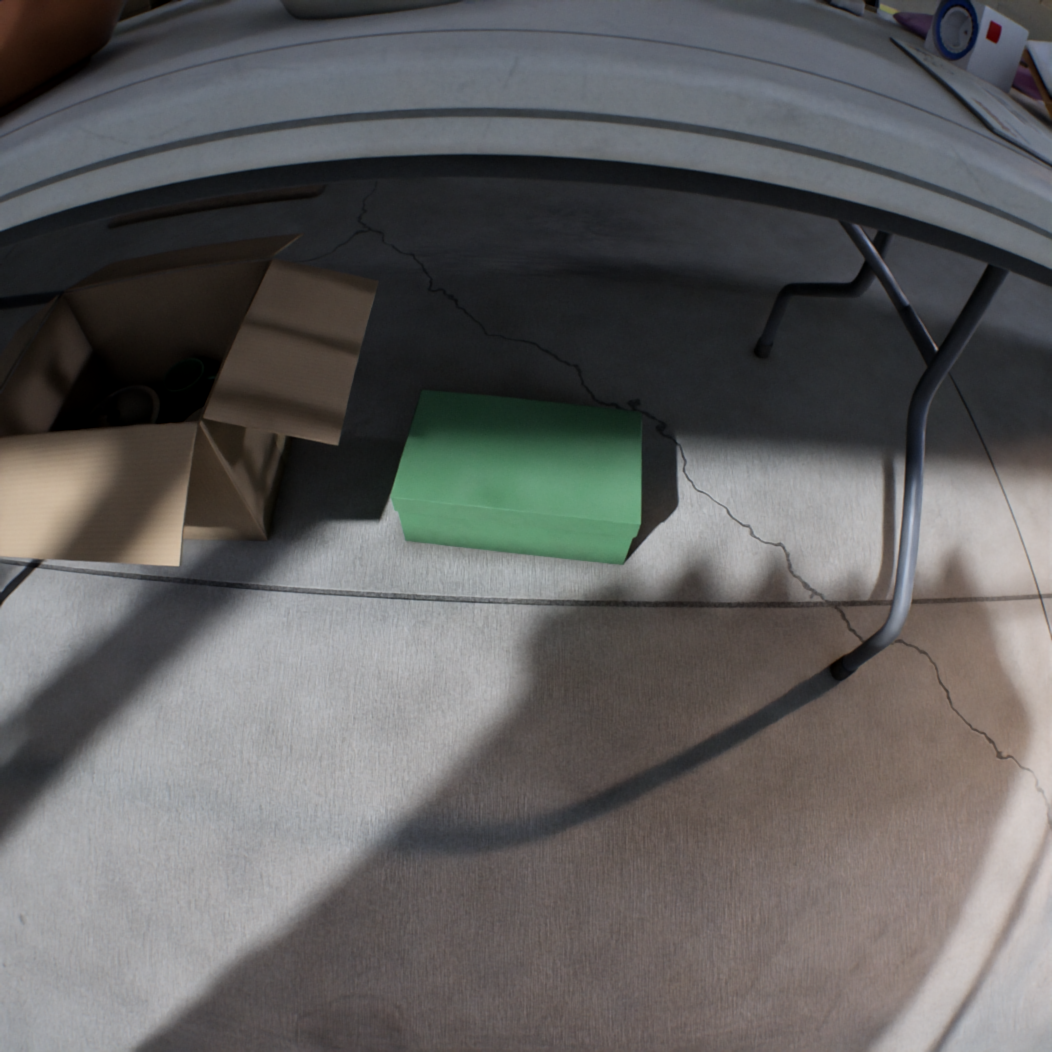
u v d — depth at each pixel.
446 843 0.677
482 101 0.163
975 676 0.804
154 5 0.377
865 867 0.654
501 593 0.864
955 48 0.308
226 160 0.173
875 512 0.968
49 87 0.201
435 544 0.901
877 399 1.121
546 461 0.840
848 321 1.256
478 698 0.781
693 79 0.154
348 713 0.759
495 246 1.319
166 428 0.645
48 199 0.169
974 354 1.252
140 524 0.620
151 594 0.828
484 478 0.821
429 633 0.827
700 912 0.634
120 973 0.512
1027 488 1.025
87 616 0.797
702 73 0.153
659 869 0.666
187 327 0.926
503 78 0.156
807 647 0.833
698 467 0.999
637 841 0.686
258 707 0.753
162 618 0.809
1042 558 0.931
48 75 0.187
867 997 0.545
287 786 0.699
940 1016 0.505
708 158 0.177
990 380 1.204
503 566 0.887
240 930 0.585
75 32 0.177
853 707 0.782
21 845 0.581
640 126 0.169
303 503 0.929
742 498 0.969
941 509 0.980
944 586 0.893
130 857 0.613
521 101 0.163
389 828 0.682
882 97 0.168
